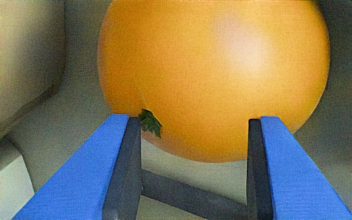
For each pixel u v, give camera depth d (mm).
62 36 246
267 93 152
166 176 258
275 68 151
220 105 151
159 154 254
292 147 112
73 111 272
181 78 150
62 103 274
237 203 238
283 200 94
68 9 242
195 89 150
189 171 248
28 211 91
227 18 150
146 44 153
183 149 161
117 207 97
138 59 154
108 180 103
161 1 155
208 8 151
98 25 237
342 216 90
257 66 150
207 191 245
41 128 293
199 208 244
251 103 152
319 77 160
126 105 162
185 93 151
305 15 158
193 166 246
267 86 152
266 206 97
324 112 198
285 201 94
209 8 151
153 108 155
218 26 150
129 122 124
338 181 208
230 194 242
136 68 155
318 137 204
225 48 149
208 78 149
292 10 156
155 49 152
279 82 152
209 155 161
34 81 245
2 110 239
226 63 149
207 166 241
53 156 299
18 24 224
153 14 154
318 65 159
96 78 252
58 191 97
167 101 153
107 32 163
